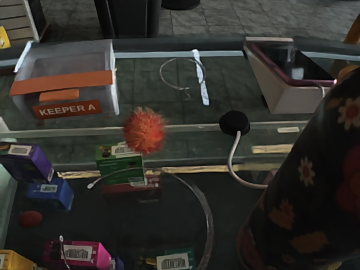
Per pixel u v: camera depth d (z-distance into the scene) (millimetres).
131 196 693
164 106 1680
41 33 2044
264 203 166
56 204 665
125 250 656
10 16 1743
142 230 689
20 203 722
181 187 770
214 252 658
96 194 750
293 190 125
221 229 696
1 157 456
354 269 622
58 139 1489
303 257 140
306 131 117
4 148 465
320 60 2069
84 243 366
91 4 2584
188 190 765
